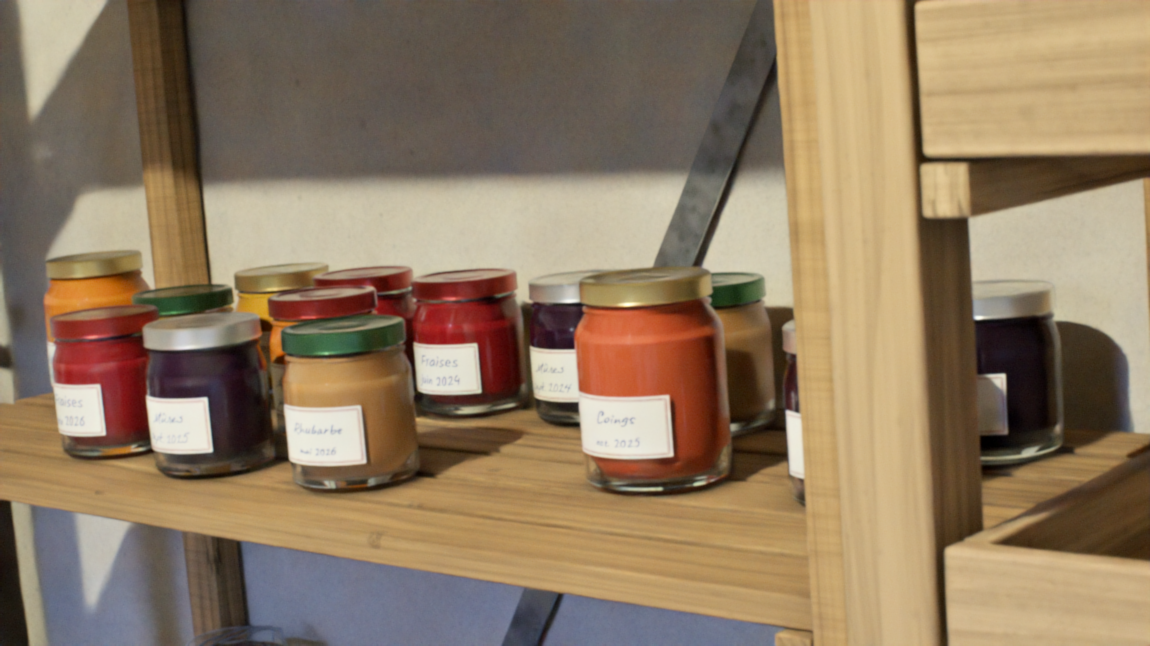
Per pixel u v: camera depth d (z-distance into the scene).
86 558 2.020
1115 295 1.244
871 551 0.827
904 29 0.782
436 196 1.616
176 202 1.779
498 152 1.565
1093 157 0.858
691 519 1.105
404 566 1.114
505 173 1.563
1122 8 0.720
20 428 1.558
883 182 0.797
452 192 1.604
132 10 1.778
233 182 1.777
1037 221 1.272
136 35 1.779
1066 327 1.270
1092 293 1.254
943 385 0.810
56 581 2.064
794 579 0.968
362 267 1.588
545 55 1.518
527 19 1.525
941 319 0.807
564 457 1.298
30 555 2.089
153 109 1.779
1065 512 0.859
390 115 1.636
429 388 1.464
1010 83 0.755
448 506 1.182
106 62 1.873
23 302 2.023
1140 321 1.235
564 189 1.527
